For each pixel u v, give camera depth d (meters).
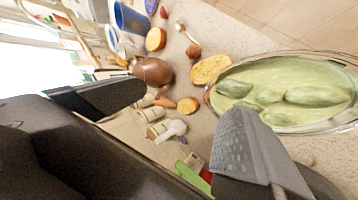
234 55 0.162
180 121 0.347
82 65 0.600
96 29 0.827
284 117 0.066
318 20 0.497
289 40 0.589
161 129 0.374
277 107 0.070
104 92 0.058
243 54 0.153
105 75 0.366
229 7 0.731
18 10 0.760
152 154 0.418
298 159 0.154
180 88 0.304
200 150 0.364
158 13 0.248
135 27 0.265
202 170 0.398
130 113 0.502
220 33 0.164
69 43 0.673
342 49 0.482
